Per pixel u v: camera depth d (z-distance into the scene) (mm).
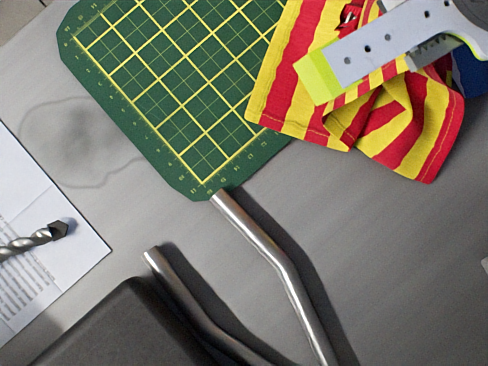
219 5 593
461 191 587
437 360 578
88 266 581
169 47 591
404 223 585
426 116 572
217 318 580
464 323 580
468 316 581
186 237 584
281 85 588
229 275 582
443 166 588
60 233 576
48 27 595
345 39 339
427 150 580
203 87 589
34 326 580
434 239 585
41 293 580
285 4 593
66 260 582
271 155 586
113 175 587
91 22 592
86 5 593
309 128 585
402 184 587
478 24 344
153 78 589
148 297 549
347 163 588
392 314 581
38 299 580
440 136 578
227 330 580
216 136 586
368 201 586
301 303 568
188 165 585
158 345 544
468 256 584
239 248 584
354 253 584
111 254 583
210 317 580
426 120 572
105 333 545
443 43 357
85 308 581
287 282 570
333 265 583
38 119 590
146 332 545
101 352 544
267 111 586
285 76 588
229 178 584
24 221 584
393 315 581
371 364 578
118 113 588
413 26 343
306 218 585
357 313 581
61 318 580
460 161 589
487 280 582
